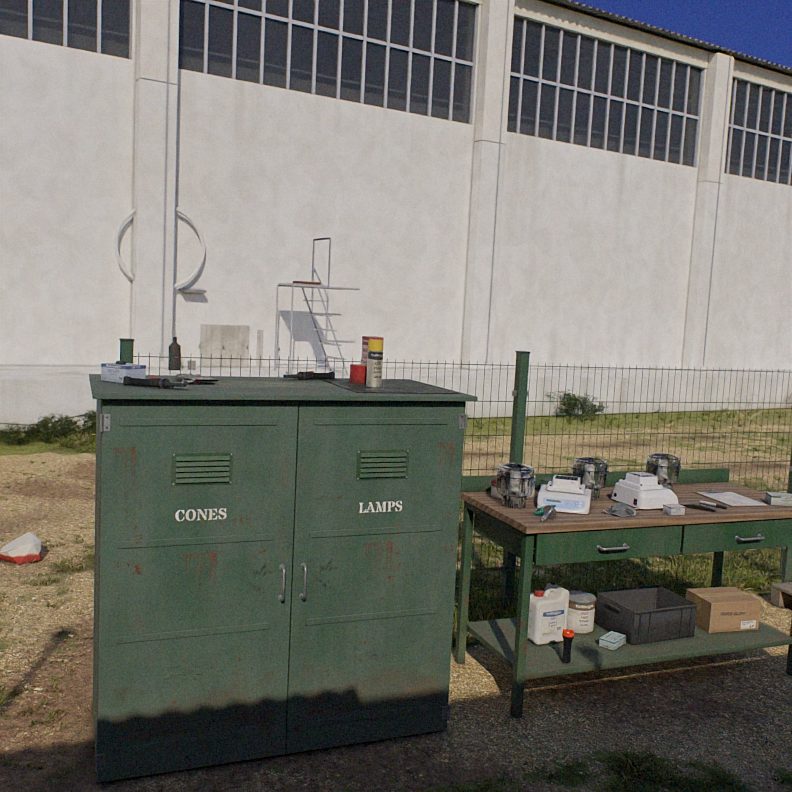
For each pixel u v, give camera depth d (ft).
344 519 10.634
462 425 11.082
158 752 10.103
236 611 10.256
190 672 10.133
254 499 10.176
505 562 16.225
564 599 13.191
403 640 11.139
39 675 12.627
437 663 11.368
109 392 9.399
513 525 11.981
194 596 10.044
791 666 13.982
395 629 11.077
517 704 12.036
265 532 10.275
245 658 10.367
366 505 10.722
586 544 12.090
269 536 10.285
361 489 10.671
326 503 10.521
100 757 9.848
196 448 9.850
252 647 10.383
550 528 11.779
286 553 10.404
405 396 10.601
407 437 10.821
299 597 10.533
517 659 11.970
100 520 9.583
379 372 11.377
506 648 12.907
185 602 10.013
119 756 9.937
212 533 10.036
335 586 10.694
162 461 9.725
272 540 10.319
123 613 9.762
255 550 10.255
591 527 12.032
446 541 11.204
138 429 9.585
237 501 10.102
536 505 12.922
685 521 12.647
